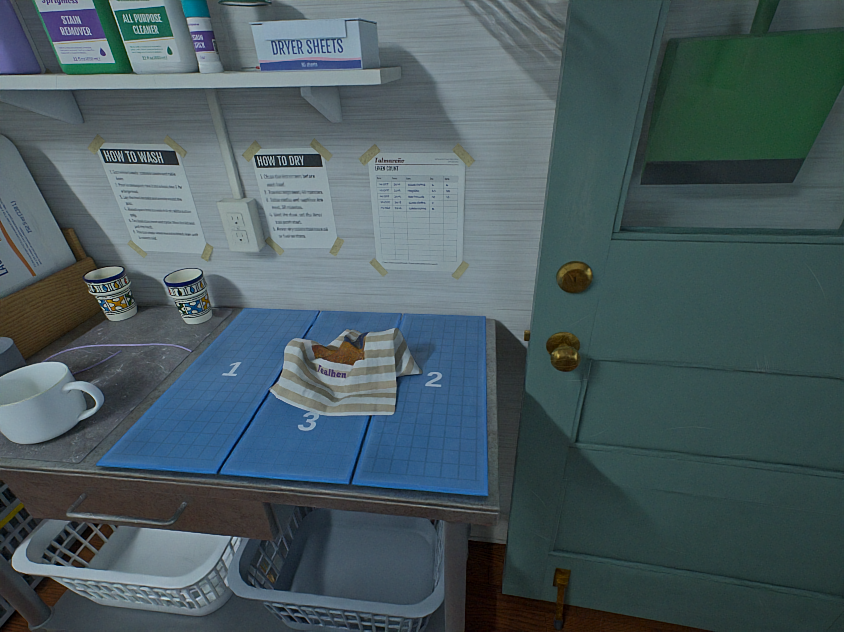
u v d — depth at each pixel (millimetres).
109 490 724
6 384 727
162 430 726
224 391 806
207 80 680
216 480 647
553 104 791
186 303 995
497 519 602
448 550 738
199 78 680
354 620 1003
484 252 955
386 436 696
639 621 1266
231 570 979
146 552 1280
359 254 999
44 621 1139
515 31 743
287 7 771
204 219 1007
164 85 693
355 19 631
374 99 826
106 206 1024
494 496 606
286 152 899
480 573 1388
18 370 738
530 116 806
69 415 725
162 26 710
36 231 968
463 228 933
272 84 670
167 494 709
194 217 1006
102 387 842
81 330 1028
